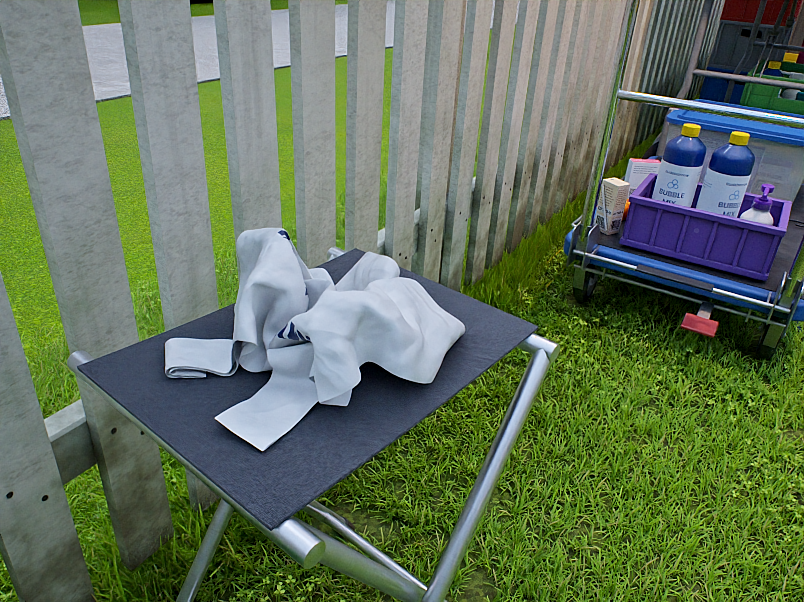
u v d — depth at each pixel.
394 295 0.529
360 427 0.478
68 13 0.538
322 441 0.462
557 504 1.005
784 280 1.199
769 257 1.273
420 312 0.531
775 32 2.088
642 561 0.907
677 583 0.899
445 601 0.696
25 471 0.636
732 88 2.981
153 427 0.462
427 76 1.222
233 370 0.525
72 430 0.693
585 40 1.727
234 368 0.528
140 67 0.610
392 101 1.023
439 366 0.525
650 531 0.958
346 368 0.459
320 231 0.938
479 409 1.208
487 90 1.306
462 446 1.108
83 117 0.576
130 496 0.771
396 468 1.062
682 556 0.939
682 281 1.283
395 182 1.082
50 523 0.682
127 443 0.741
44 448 0.647
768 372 1.366
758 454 1.111
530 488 1.023
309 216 0.905
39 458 0.646
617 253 1.402
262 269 0.491
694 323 1.304
